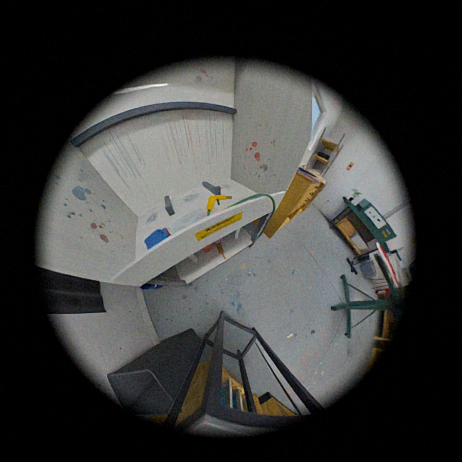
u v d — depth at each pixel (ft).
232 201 1.677
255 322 2.239
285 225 4.316
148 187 1.252
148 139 0.566
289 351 1.512
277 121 0.467
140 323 1.578
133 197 1.159
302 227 4.348
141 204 1.402
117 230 0.789
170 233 1.273
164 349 0.957
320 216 5.310
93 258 0.338
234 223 1.197
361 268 2.555
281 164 0.982
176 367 0.644
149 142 0.616
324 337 1.430
